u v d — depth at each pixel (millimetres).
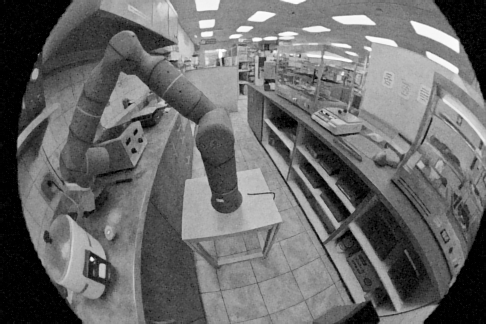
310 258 1011
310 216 1269
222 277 889
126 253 278
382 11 941
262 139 2296
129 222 372
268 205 652
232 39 8267
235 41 9273
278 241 1169
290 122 2004
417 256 383
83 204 268
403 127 1363
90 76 162
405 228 337
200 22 3584
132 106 1256
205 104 430
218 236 531
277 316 617
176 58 3432
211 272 915
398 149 755
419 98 954
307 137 1318
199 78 2922
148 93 1705
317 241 1138
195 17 2975
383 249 561
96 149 305
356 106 2523
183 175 1316
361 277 653
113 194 455
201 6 2217
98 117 236
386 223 706
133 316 114
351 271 769
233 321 581
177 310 347
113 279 183
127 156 546
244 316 623
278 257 1045
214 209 626
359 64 8028
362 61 7640
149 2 371
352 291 618
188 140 1858
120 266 233
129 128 576
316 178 1262
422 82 810
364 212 789
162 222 631
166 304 310
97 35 358
